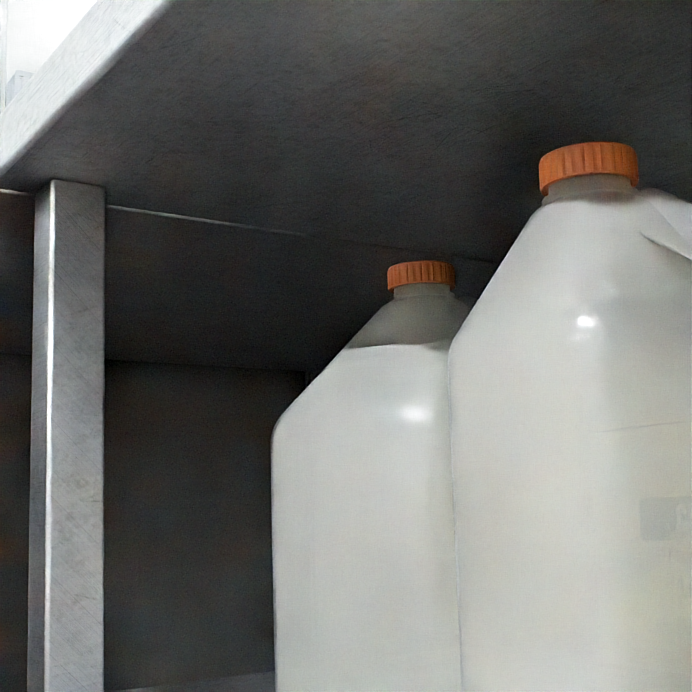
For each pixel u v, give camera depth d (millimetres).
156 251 814
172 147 586
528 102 537
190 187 658
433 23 446
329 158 613
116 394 1381
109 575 1338
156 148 587
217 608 1417
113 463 1364
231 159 609
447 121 560
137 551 1364
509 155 617
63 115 534
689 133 590
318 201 697
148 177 636
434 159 620
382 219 745
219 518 1439
